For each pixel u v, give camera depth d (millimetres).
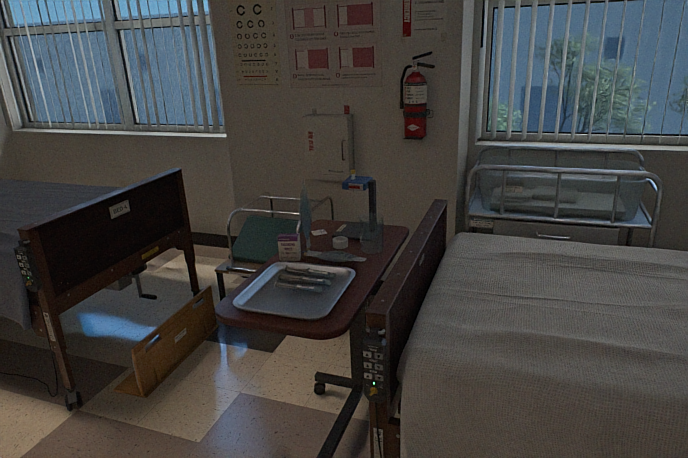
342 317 1287
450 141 2527
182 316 2428
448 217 2668
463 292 1552
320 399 2148
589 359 1209
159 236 2566
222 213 3670
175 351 2395
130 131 3803
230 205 3621
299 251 1622
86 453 1919
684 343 1258
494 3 2695
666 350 1230
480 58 2635
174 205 2656
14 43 3707
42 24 3550
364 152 2704
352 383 2092
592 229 2276
